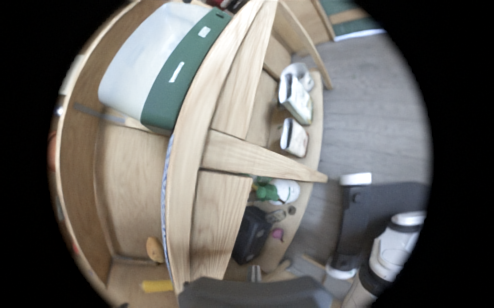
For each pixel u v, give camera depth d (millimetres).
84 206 133
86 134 146
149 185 433
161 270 389
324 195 613
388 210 182
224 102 127
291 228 544
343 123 552
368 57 268
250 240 544
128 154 351
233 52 98
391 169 256
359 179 332
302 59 826
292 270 590
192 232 124
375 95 318
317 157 516
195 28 118
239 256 571
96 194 236
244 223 603
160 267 407
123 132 319
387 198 201
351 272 204
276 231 554
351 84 462
